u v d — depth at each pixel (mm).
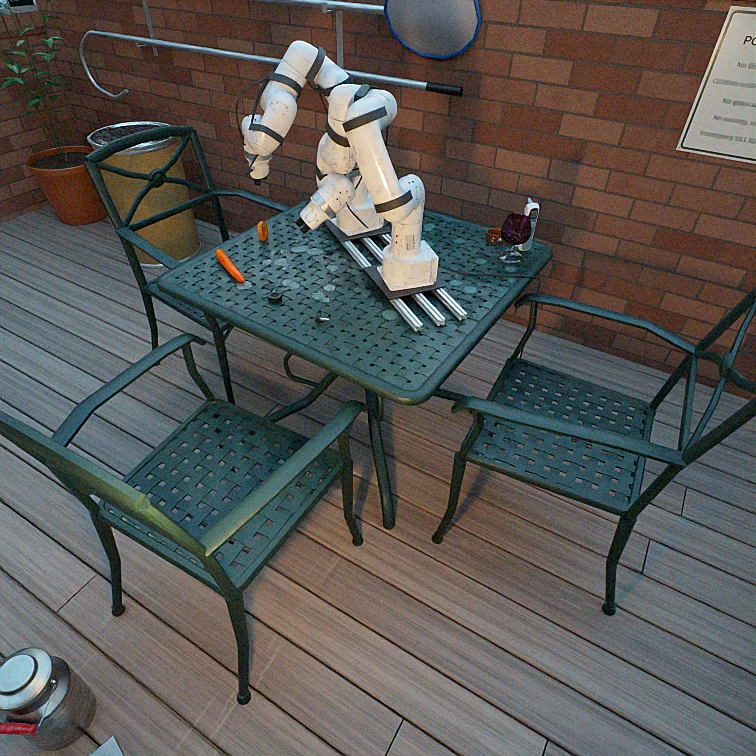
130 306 2683
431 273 1453
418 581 1607
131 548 1672
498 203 2329
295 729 1311
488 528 1750
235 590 1110
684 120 1816
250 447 1442
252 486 1343
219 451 1428
